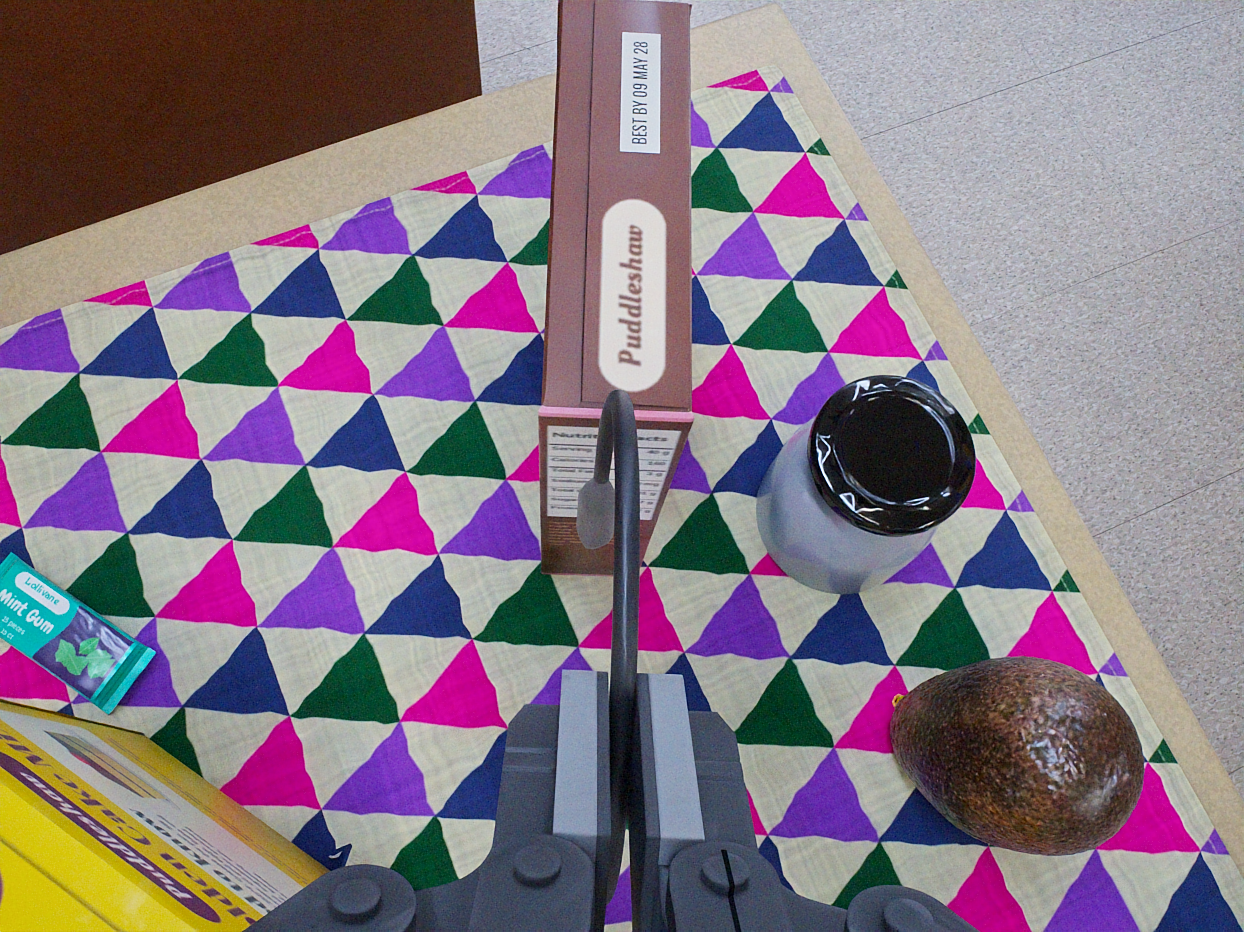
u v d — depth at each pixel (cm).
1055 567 46.8
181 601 44.5
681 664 44.7
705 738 14.4
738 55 54.9
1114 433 132.5
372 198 51.2
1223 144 147.4
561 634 44.8
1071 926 42.0
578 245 29.2
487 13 148.3
